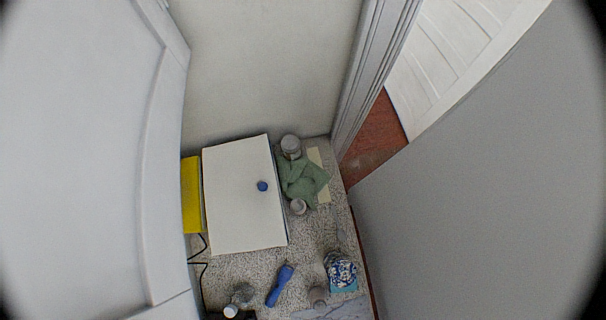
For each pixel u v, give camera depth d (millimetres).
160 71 181
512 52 89
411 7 242
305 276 565
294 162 671
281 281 530
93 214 82
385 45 334
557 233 62
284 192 635
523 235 98
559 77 53
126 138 129
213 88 381
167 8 193
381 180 434
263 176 531
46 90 54
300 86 444
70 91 73
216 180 533
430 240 263
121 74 125
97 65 96
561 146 61
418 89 1358
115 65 116
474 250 165
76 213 69
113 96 116
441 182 227
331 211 638
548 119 70
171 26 205
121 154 121
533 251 83
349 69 398
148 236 123
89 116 90
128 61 134
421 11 1009
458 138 182
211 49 288
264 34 288
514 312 86
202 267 582
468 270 172
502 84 107
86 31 79
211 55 300
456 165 193
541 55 62
